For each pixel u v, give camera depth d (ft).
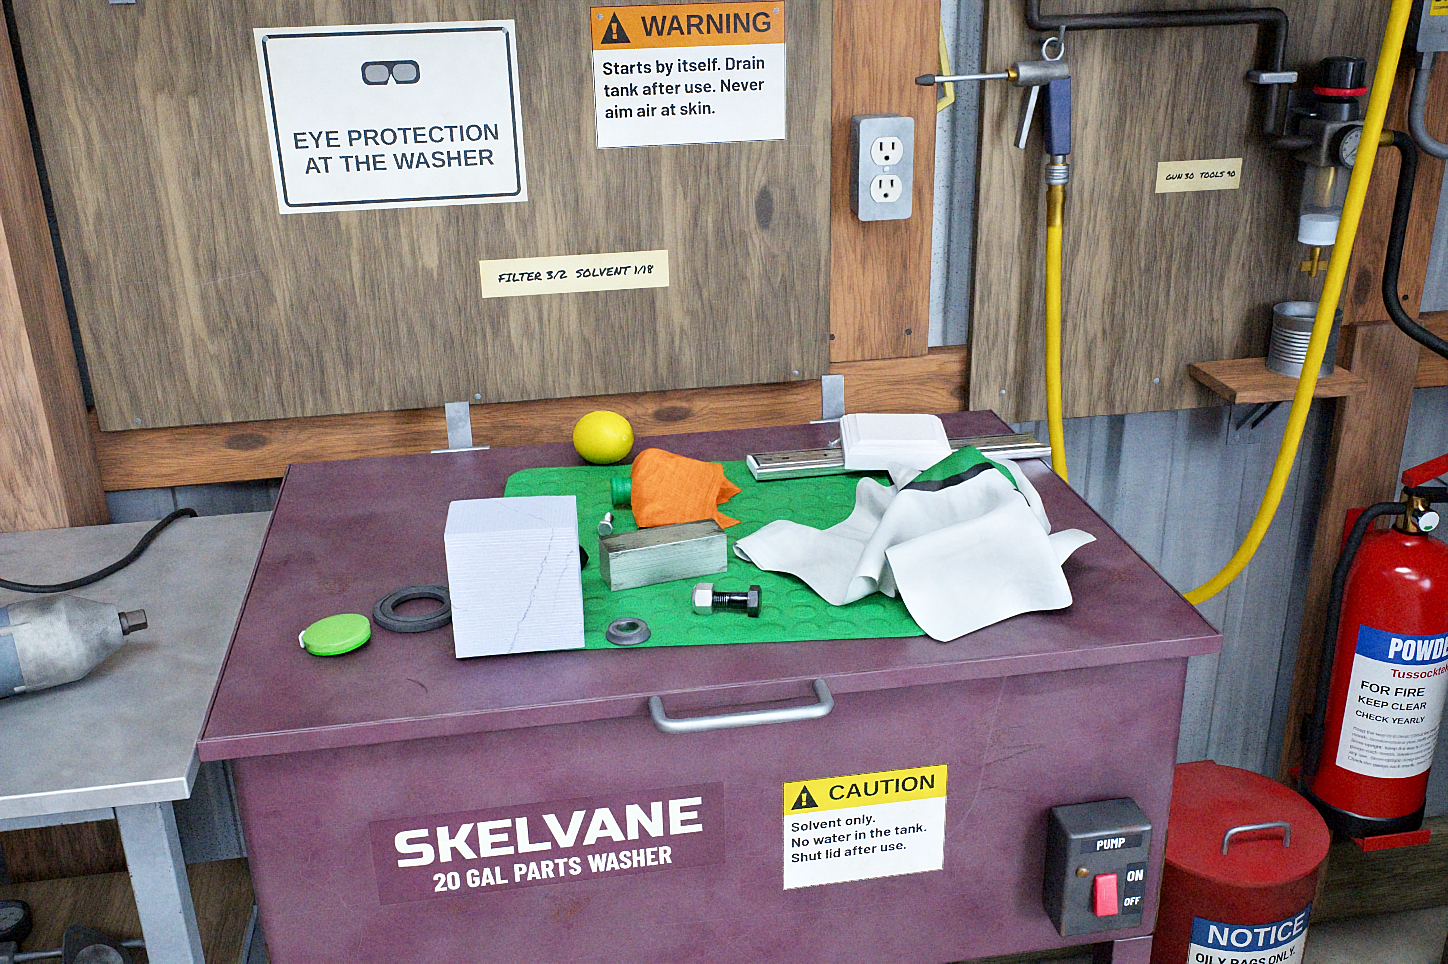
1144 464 5.758
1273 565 6.056
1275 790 5.833
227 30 4.409
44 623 3.461
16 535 4.441
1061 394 5.364
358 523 4.184
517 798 3.345
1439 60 5.169
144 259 4.630
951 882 3.665
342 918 3.392
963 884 3.674
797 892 3.593
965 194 5.202
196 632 3.821
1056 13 4.806
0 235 4.147
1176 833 5.577
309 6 4.422
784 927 3.629
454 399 4.988
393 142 4.618
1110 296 5.242
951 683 3.426
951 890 3.675
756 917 3.602
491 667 3.380
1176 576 5.994
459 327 4.892
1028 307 5.204
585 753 3.329
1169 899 5.546
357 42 4.484
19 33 4.315
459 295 4.849
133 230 4.590
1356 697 5.586
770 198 4.901
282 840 3.282
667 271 4.937
